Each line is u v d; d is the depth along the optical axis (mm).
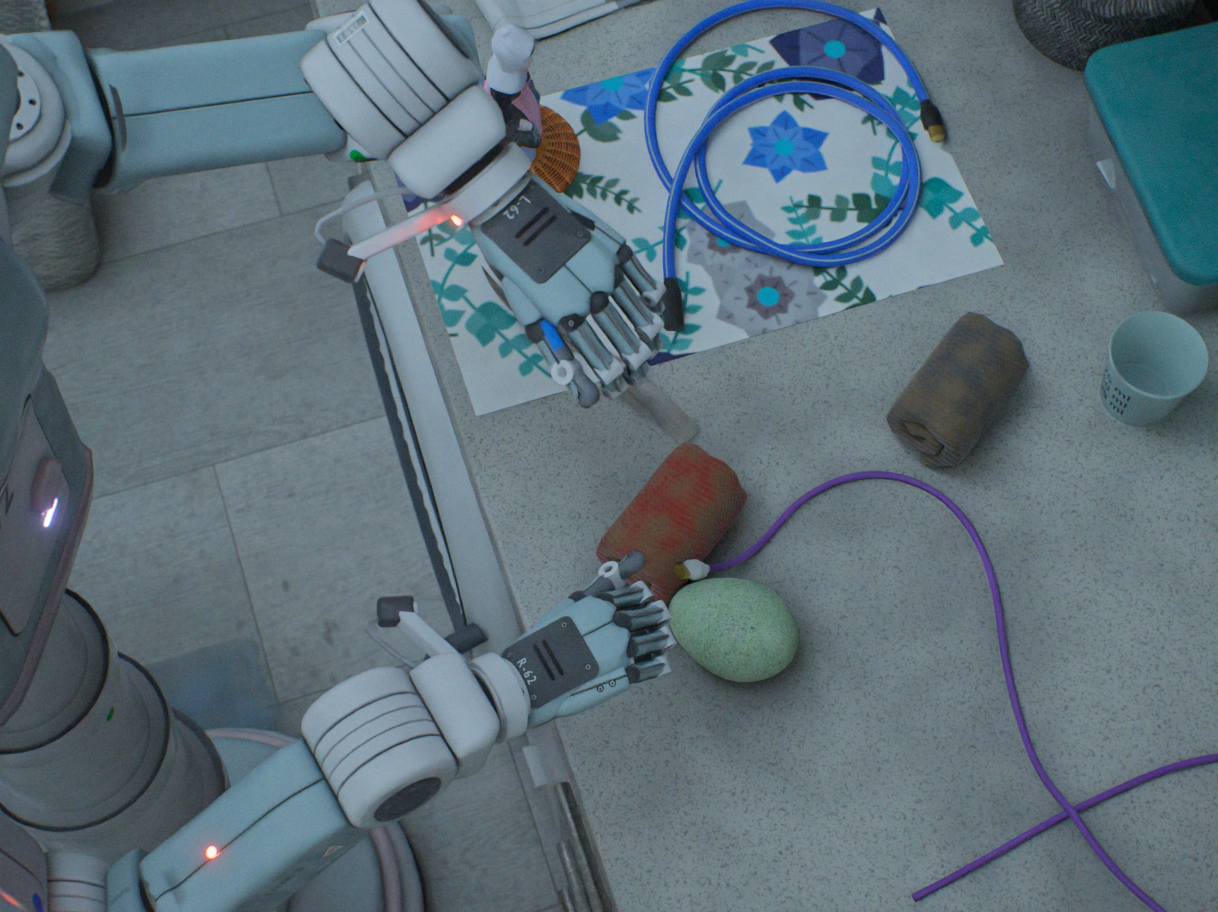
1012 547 1198
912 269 1282
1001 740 1144
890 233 1284
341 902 1841
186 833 946
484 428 1226
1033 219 1301
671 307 1252
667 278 1263
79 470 1080
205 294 2301
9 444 896
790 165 1315
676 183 1288
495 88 1223
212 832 939
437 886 2002
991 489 1214
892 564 1191
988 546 1198
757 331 1259
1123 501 1213
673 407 1233
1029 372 1251
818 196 1305
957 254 1287
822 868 1109
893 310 1269
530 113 1257
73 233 2196
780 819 1121
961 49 1361
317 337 2279
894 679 1159
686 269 1278
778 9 1373
